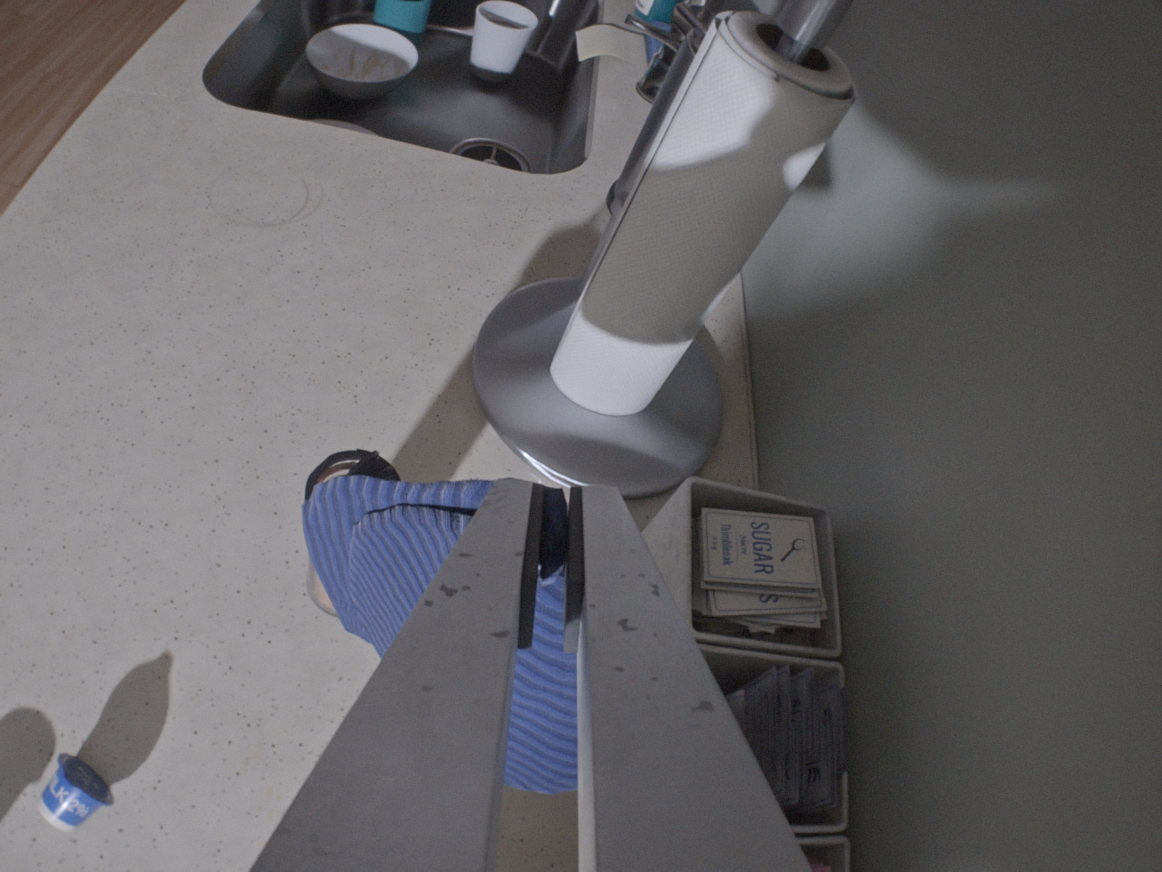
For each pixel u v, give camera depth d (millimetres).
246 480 448
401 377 522
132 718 350
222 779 351
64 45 1825
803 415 522
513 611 89
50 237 490
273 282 532
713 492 429
